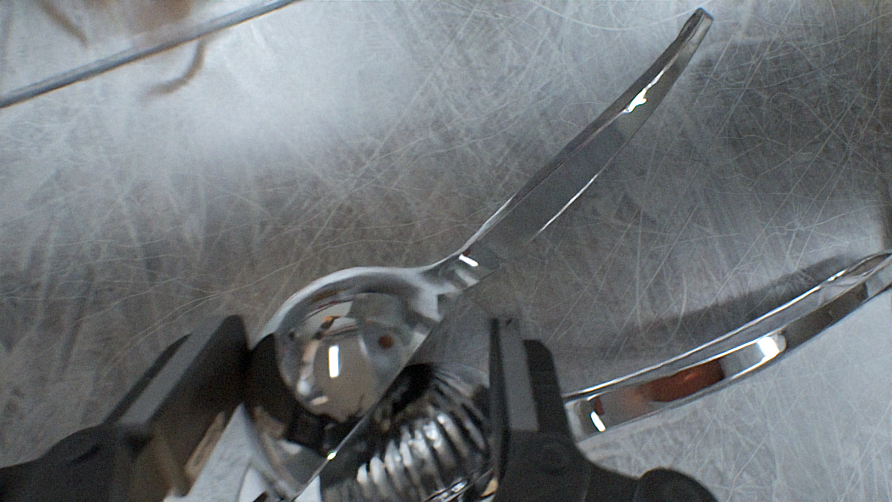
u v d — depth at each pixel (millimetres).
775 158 166
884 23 167
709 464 162
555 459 76
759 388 163
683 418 163
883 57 166
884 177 164
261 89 177
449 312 169
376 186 173
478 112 172
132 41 180
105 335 175
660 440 163
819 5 168
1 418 175
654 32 171
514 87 172
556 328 167
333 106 175
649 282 166
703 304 165
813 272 164
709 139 168
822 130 166
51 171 179
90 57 180
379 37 175
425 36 175
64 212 178
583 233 168
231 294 173
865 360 162
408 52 175
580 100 171
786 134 167
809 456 161
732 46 169
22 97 183
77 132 179
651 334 165
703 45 170
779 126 167
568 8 173
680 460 163
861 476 160
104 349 174
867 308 162
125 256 176
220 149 176
